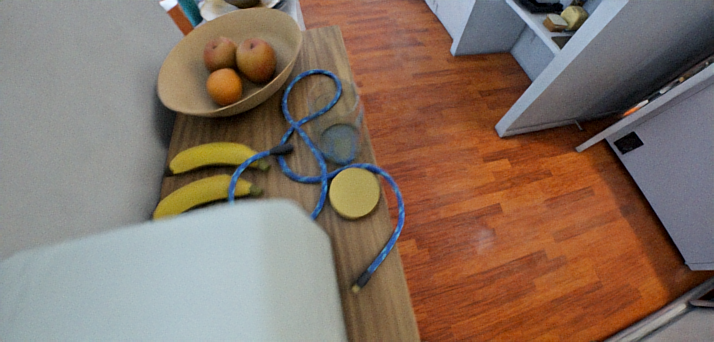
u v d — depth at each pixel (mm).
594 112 1334
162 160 307
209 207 272
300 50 390
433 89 1528
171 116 339
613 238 1079
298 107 333
